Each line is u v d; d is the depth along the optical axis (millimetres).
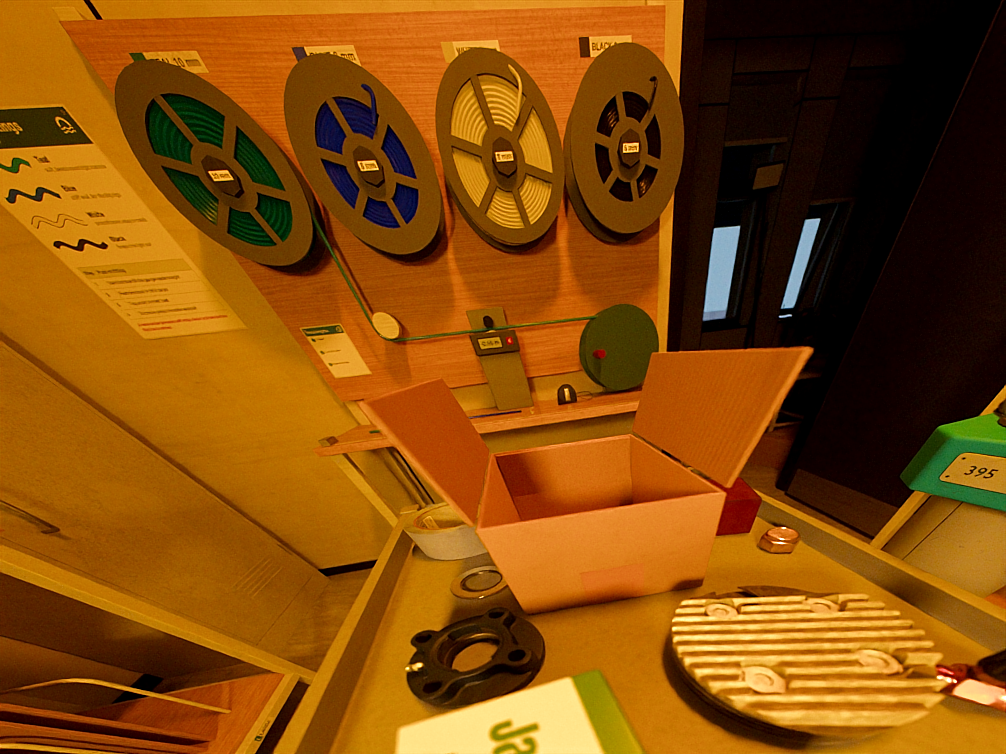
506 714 126
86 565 883
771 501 342
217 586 1197
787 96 2482
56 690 1033
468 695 195
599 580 241
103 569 914
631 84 707
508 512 313
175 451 1208
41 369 970
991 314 977
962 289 1023
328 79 633
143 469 1095
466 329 1072
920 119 2538
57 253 815
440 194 770
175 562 1092
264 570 1411
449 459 191
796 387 3922
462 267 957
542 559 212
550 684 135
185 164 672
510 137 728
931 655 160
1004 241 913
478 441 294
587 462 350
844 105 2576
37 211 764
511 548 200
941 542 443
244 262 865
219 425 1172
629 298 1097
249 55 657
